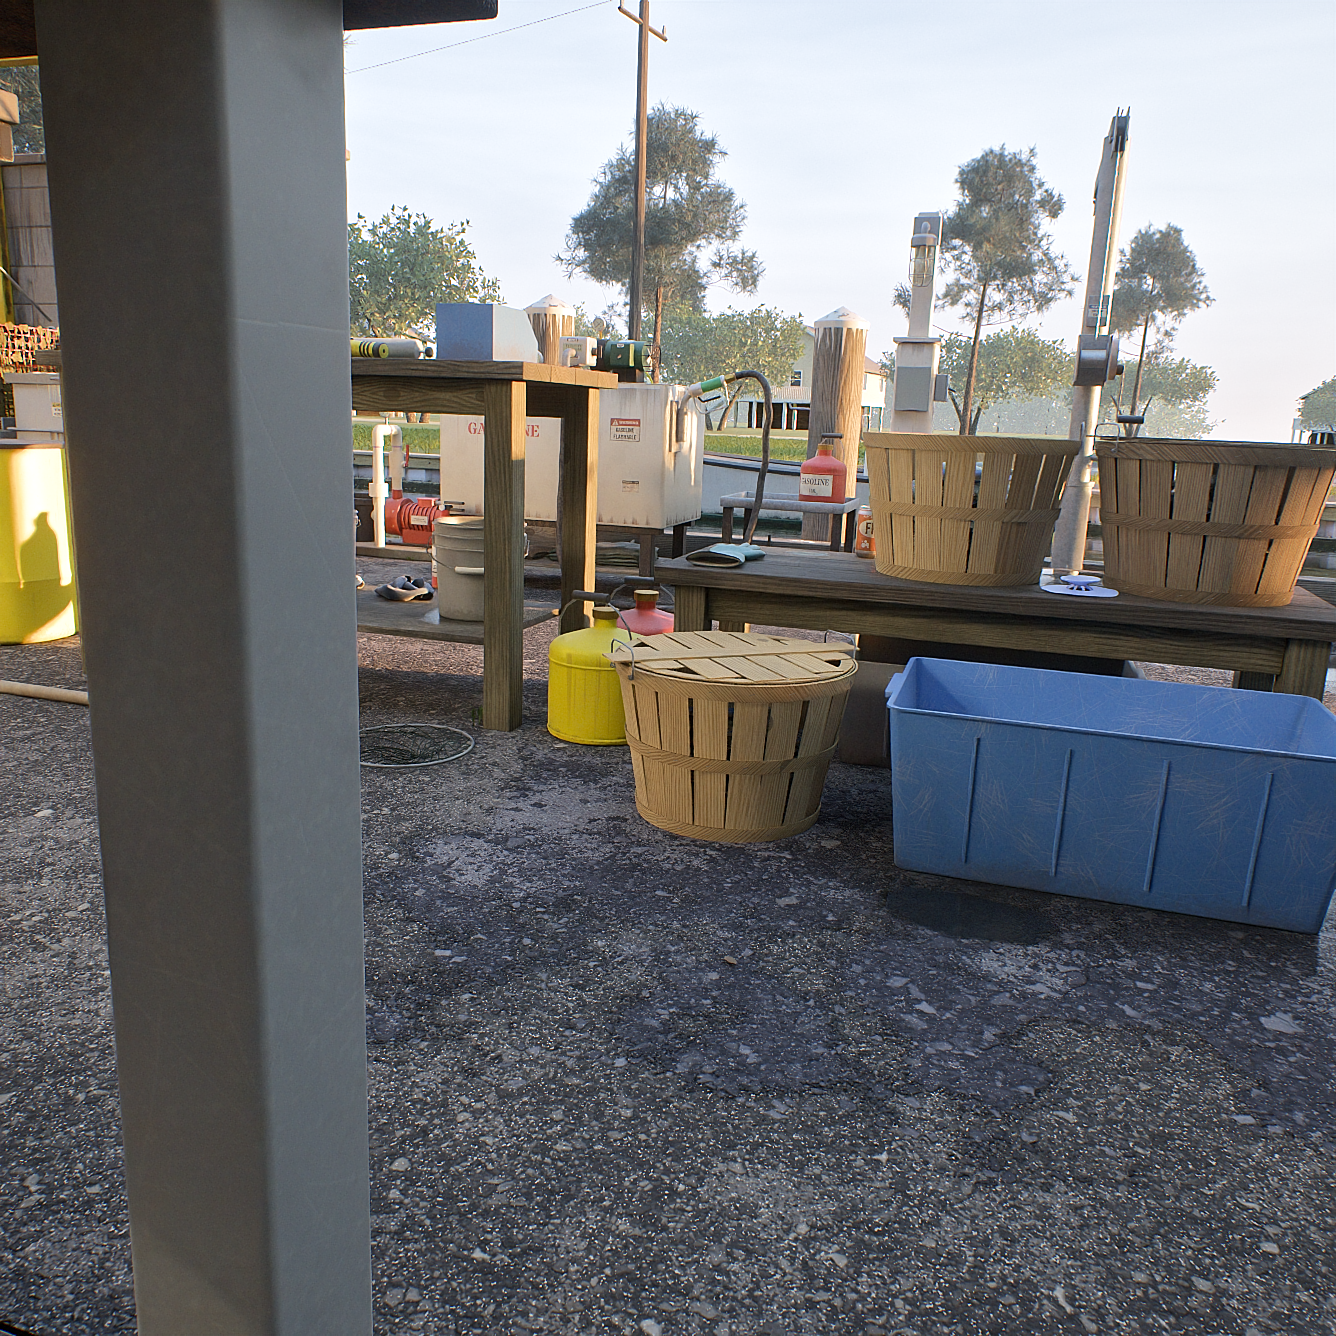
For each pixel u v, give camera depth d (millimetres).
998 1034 1356
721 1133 1148
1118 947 1599
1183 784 1655
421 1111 1165
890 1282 957
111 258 250
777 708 1852
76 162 248
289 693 280
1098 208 4270
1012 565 2243
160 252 246
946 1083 1251
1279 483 2010
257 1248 298
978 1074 1271
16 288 6136
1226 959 1575
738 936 1587
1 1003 1339
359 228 44608
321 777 297
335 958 313
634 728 1983
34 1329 875
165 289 247
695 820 1943
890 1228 1021
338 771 304
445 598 2725
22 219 6031
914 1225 1026
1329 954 1603
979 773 1752
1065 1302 942
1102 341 4324
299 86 259
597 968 1480
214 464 252
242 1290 303
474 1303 917
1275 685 2093
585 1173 1079
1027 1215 1045
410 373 2419
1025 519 2203
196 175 239
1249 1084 1272
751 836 1938
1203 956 1581
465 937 1552
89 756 2266
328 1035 313
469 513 4583
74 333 258
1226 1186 1097
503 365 2346
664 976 1466
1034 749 1712
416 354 2635
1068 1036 1358
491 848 1871
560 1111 1174
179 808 276
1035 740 1708
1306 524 2075
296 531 275
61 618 3317
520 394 2419
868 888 1769
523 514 2498
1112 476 2189
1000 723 1718
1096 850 1728
